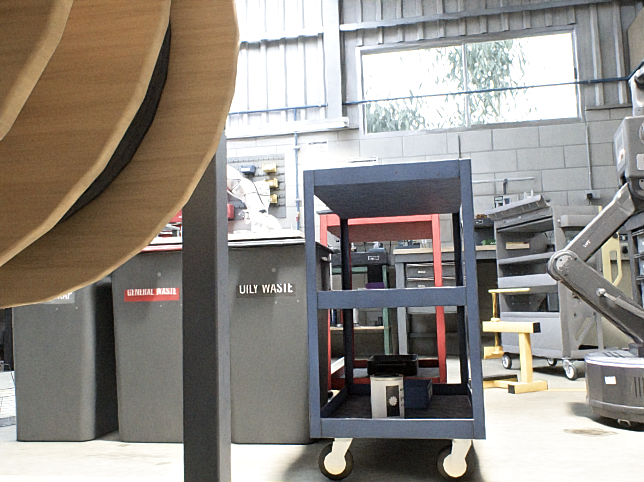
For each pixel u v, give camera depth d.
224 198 0.676
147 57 0.441
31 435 2.289
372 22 5.683
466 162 1.634
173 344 2.209
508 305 4.241
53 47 0.347
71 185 0.442
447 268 4.881
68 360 2.283
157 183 0.599
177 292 2.216
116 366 2.260
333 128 5.733
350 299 1.660
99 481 1.731
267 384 2.140
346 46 5.821
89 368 2.283
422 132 5.612
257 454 1.993
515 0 5.570
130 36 0.445
